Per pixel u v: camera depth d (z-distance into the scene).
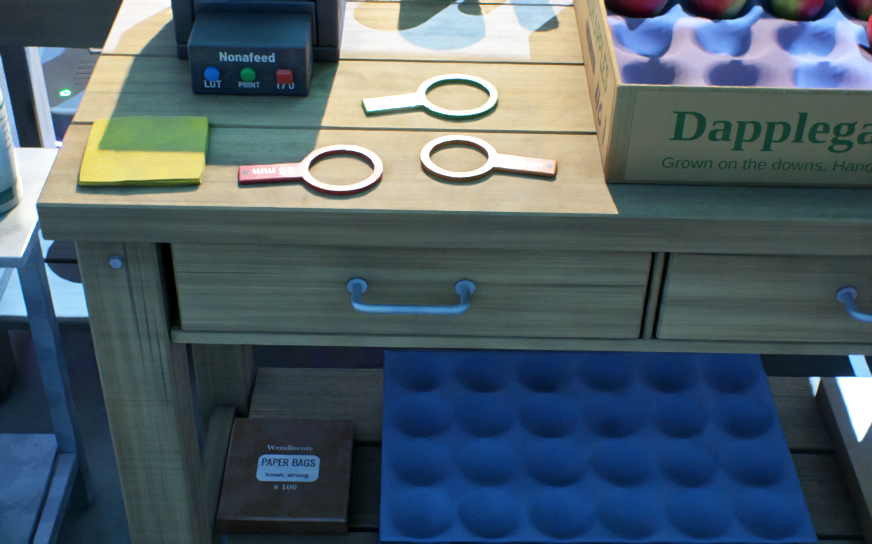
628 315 1.344
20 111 2.392
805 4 1.471
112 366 1.384
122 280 1.310
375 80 1.408
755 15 1.478
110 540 2.017
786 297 1.328
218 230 1.232
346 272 1.310
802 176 1.253
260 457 1.870
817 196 1.251
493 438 1.817
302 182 1.251
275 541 1.794
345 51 1.458
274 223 1.227
